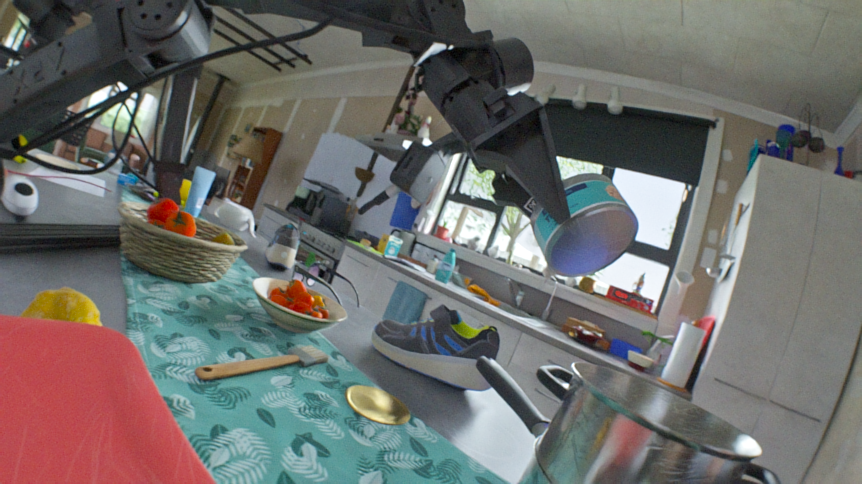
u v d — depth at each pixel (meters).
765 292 0.974
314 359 0.426
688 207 1.735
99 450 0.085
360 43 3.462
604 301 1.829
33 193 0.377
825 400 0.713
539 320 1.945
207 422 0.236
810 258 0.872
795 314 0.875
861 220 0.739
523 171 0.246
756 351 0.947
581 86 2.097
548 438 0.222
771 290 0.959
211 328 0.397
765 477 0.140
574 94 2.277
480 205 2.661
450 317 0.559
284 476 0.218
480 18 2.278
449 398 0.487
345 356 0.502
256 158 4.025
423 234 2.762
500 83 0.311
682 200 1.732
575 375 0.225
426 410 0.422
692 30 1.304
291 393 0.339
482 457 0.346
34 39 0.363
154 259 0.446
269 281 0.575
